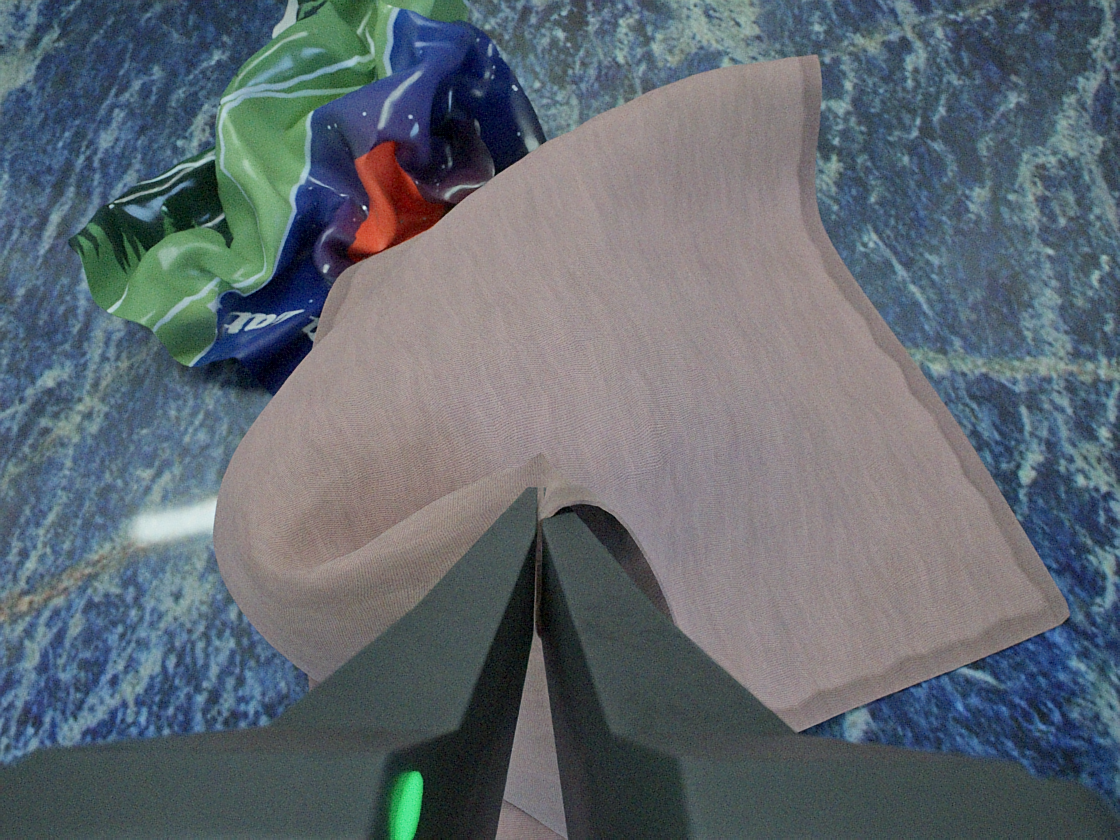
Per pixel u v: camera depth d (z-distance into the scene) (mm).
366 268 191
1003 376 188
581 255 169
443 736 65
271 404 161
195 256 194
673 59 226
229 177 192
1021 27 222
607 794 73
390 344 157
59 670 178
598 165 182
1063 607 169
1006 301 194
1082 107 212
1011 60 218
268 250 192
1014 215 202
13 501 193
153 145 227
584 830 87
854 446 181
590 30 231
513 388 150
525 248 168
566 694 95
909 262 200
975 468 180
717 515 164
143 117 231
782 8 230
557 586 99
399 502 148
